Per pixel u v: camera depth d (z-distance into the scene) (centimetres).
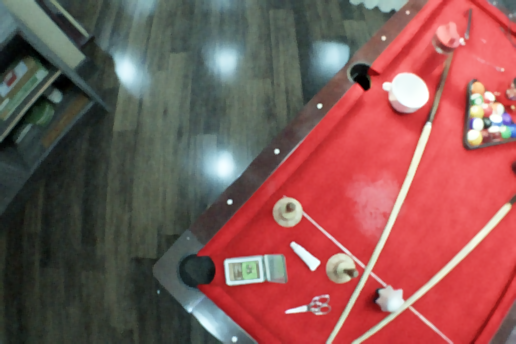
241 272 74.5
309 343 71.2
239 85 176.5
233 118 170.9
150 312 143.7
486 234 76.5
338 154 84.5
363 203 80.7
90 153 168.5
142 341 139.4
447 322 70.5
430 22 97.3
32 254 152.4
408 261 75.9
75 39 158.8
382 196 81.0
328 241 78.3
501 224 77.0
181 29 190.3
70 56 158.8
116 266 150.5
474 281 73.1
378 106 88.2
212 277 83.4
